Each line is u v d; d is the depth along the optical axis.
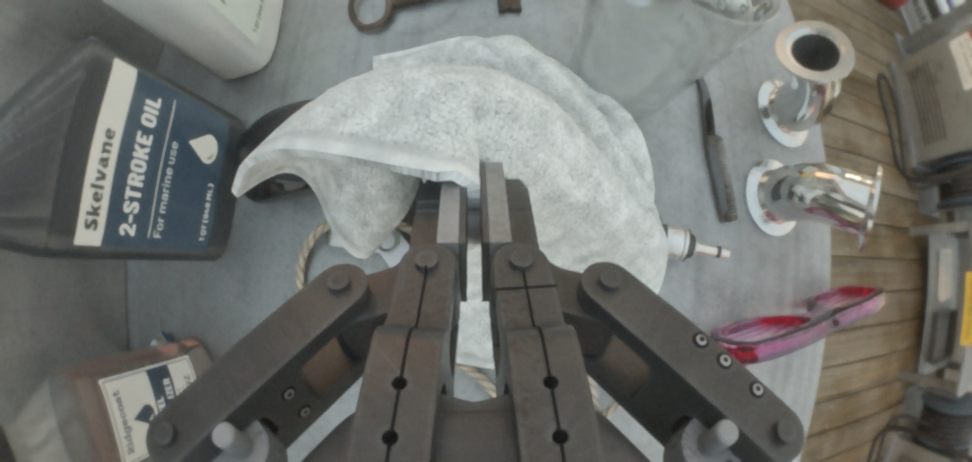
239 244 0.242
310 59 0.245
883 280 0.983
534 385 0.056
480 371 0.224
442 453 0.054
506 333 0.064
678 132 0.225
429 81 0.110
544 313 0.072
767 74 0.221
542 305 0.073
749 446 0.050
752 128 0.220
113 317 0.232
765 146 0.219
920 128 0.872
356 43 0.243
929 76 0.727
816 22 0.146
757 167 0.216
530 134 0.119
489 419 0.058
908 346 0.945
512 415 0.057
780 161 0.218
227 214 0.235
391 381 0.057
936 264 0.827
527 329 0.065
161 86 0.154
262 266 0.240
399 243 0.222
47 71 0.086
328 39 0.245
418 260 0.080
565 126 0.130
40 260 0.157
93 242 0.126
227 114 0.225
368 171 0.157
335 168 0.167
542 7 0.235
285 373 0.065
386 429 0.051
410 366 0.059
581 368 0.058
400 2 0.234
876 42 1.009
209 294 0.243
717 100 0.223
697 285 0.220
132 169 0.145
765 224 0.213
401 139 0.103
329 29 0.245
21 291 0.138
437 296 0.075
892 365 0.953
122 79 0.125
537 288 0.076
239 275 0.241
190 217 0.197
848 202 0.143
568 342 0.061
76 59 0.096
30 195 0.086
